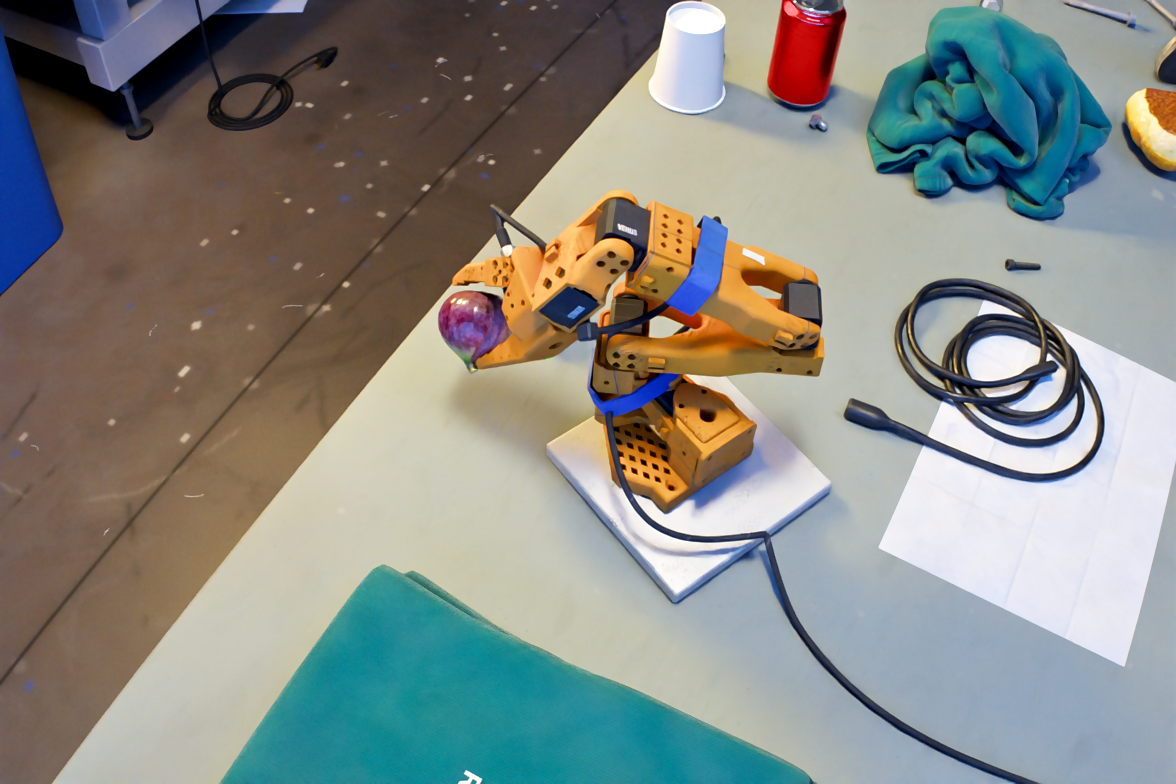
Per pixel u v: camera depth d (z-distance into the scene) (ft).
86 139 7.233
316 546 2.464
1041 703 2.269
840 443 2.685
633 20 8.188
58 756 4.609
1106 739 2.212
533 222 3.115
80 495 5.481
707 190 3.223
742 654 2.338
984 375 2.831
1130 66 3.797
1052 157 3.125
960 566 2.480
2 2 6.797
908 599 2.427
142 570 5.236
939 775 2.171
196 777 2.116
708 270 2.063
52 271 6.452
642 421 2.557
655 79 3.450
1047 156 3.133
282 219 6.755
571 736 2.093
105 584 5.175
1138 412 2.773
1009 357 2.873
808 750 2.206
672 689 2.285
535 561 2.463
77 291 6.353
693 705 2.264
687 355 2.229
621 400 2.391
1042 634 2.374
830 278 3.023
